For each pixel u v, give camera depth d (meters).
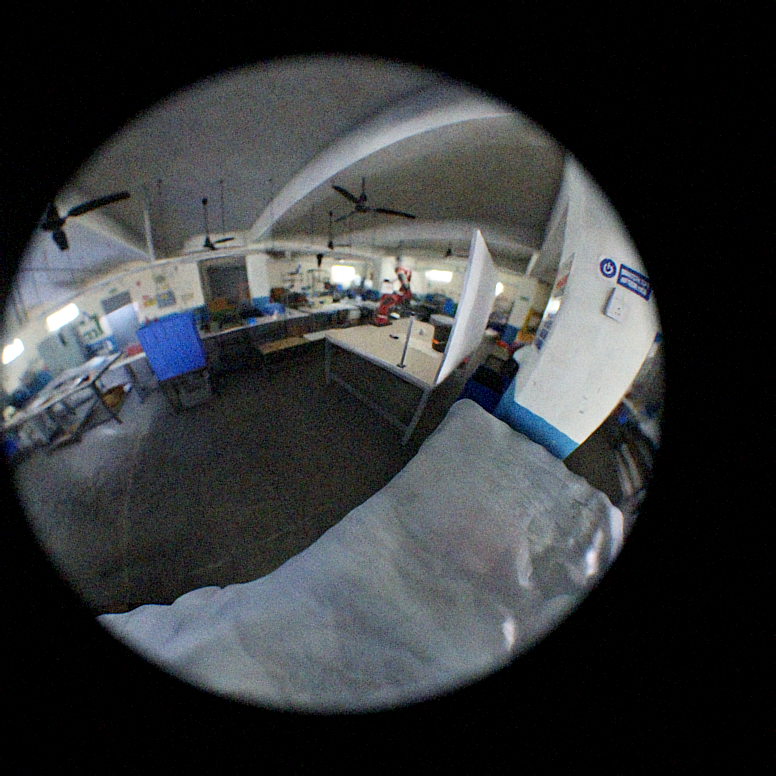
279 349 2.213
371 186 1.696
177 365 1.489
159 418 1.619
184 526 0.769
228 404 1.924
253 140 0.660
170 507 0.850
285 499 1.075
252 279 4.439
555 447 0.477
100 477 0.787
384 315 2.112
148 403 1.831
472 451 0.516
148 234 1.044
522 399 0.630
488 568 0.197
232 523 0.876
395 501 0.426
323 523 0.943
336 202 2.364
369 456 1.399
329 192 1.452
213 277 6.358
